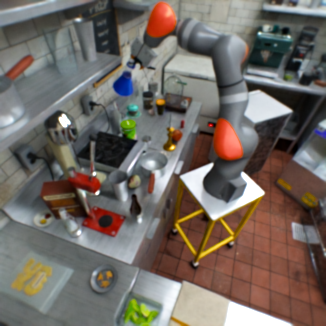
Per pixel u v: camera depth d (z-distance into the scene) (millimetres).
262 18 2387
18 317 774
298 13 2261
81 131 1387
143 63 1205
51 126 861
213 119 2810
